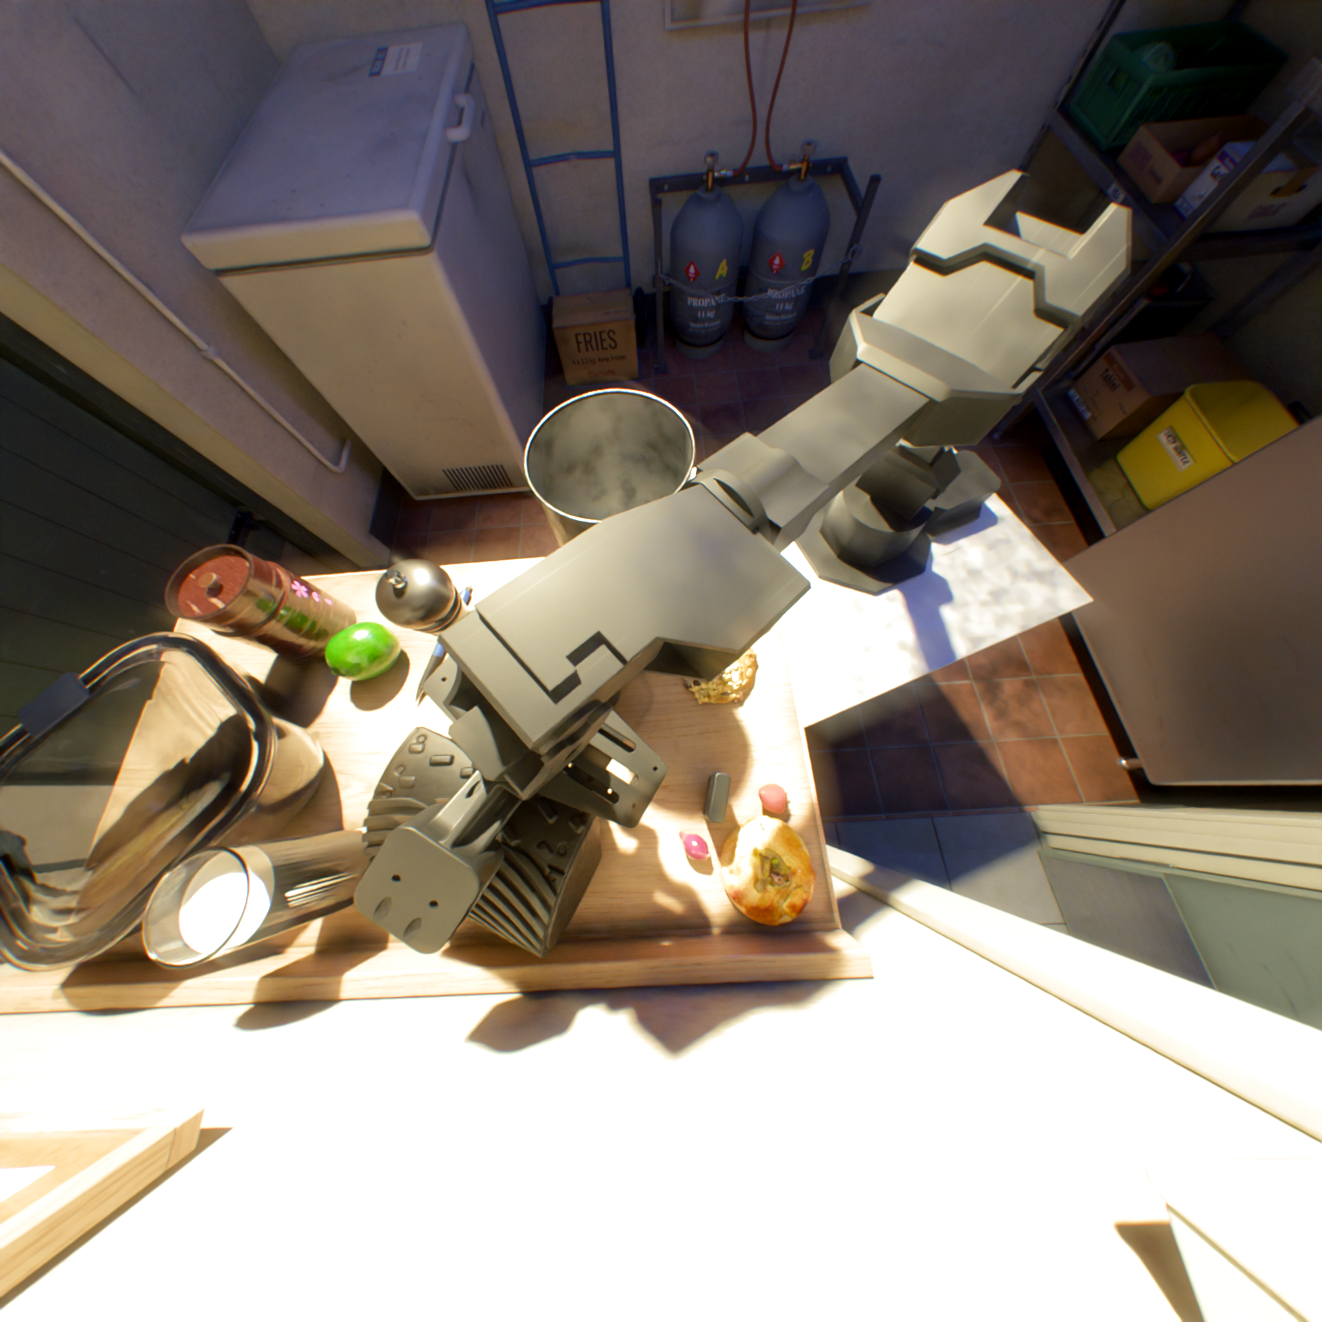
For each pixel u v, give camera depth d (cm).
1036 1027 20.2
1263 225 108.3
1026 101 138.2
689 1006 24.0
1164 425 115.3
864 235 170.1
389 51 111.2
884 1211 12.1
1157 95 121.8
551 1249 11.6
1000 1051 18.7
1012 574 55.7
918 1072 17.7
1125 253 17.3
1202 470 108.0
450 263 96.2
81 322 75.3
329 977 27.4
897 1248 11.2
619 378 182.2
